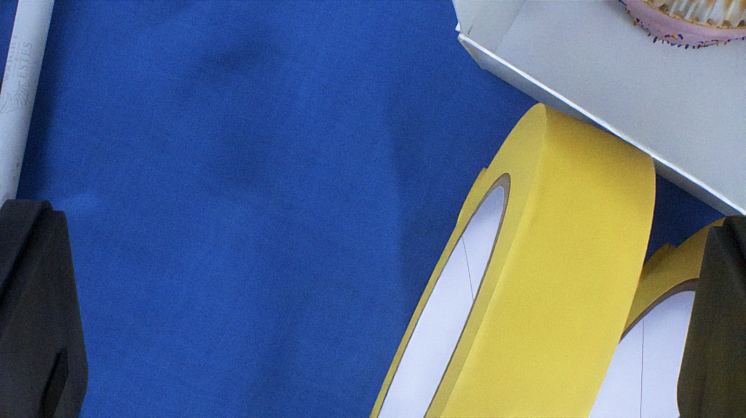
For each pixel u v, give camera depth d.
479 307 0.210
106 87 0.309
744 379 0.140
